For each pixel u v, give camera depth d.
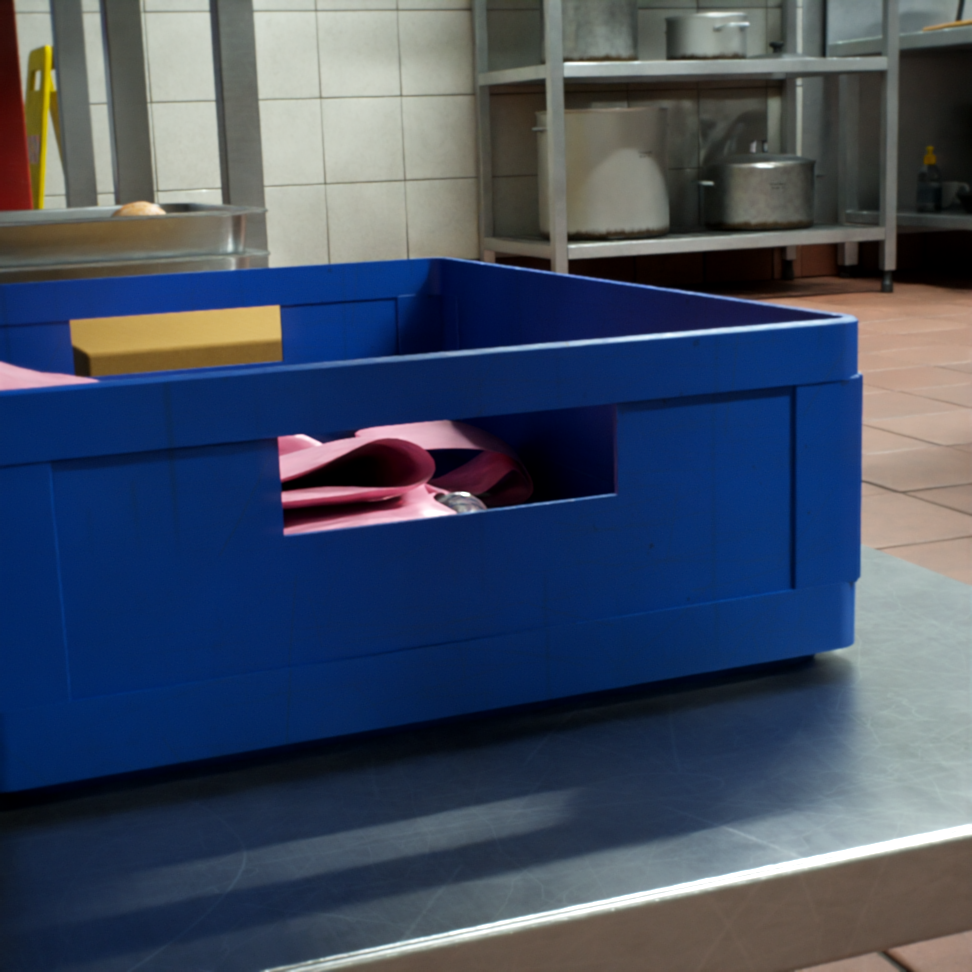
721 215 4.074
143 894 0.417
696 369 0.532
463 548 0.513
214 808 0.470
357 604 0.503
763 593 0.558
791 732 0.513
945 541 1.637
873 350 3.046
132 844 0.448
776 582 0.559
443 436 0.779
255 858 0.436
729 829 0.444
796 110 4.408
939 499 1.820
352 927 0.396
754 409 0.544
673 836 0.441
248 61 1.742
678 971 0.413
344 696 0.505
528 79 3.787
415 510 0.625
